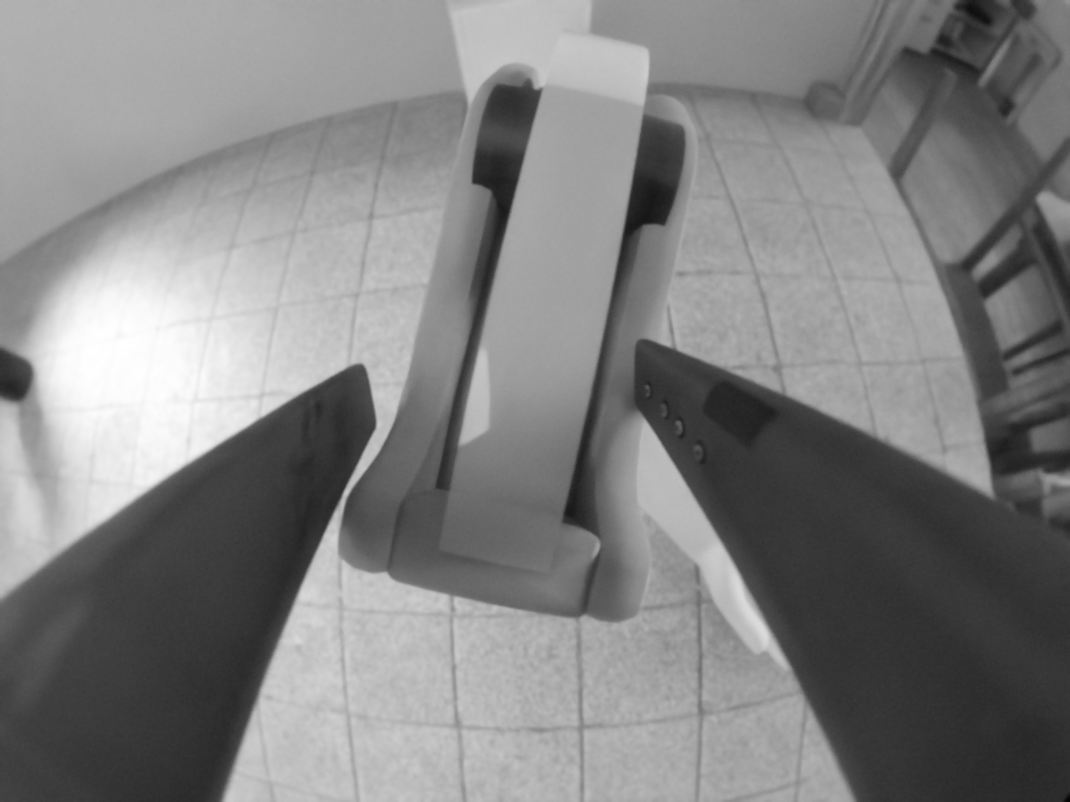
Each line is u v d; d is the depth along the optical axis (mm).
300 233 427
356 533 75
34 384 415
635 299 105
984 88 1660
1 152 318
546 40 305
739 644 286
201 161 498
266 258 421
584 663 292
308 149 471
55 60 249
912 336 347
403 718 285
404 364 371
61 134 357
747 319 363
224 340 395
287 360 381
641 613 301
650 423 93
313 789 263
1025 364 1009
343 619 311
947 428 317
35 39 205
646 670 287
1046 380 262
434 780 267
